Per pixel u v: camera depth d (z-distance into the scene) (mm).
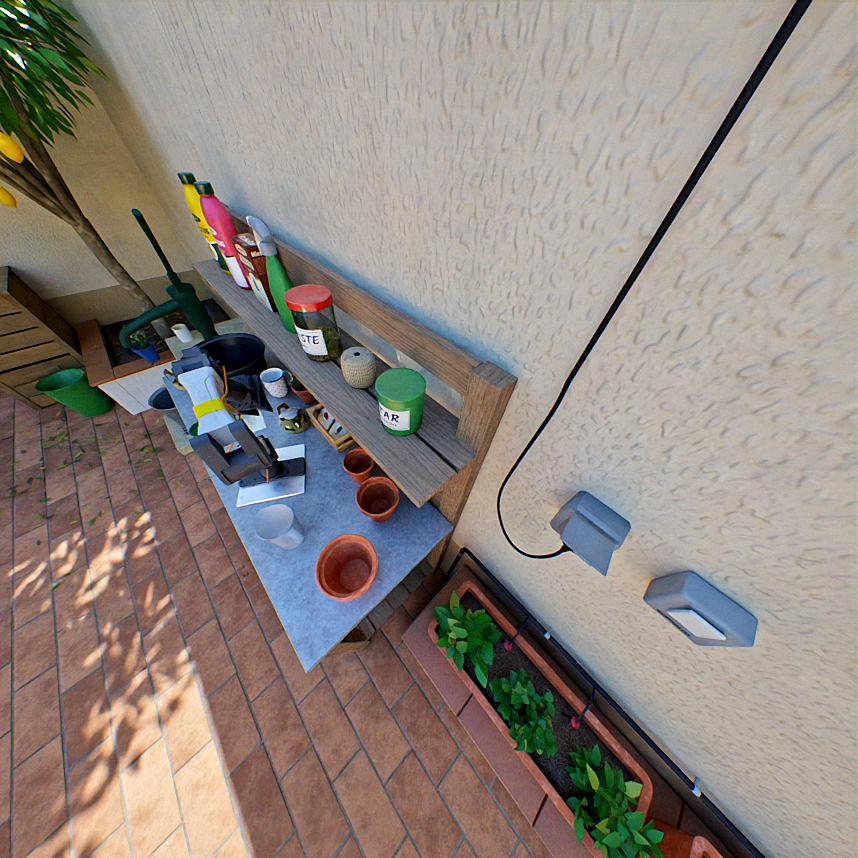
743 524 291
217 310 2636
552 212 273
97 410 2052
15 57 937
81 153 1844
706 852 581
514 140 265
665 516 353
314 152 489
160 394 1839
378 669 1216
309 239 668
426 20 267
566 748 683
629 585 468
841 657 288
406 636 939
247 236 711
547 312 328
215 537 1547
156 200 2181
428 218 384
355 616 638
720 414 257
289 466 869
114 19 861
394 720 1117
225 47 521
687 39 173
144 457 1863
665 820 715
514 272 333
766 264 195
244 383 741
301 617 632
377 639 1284
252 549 722
